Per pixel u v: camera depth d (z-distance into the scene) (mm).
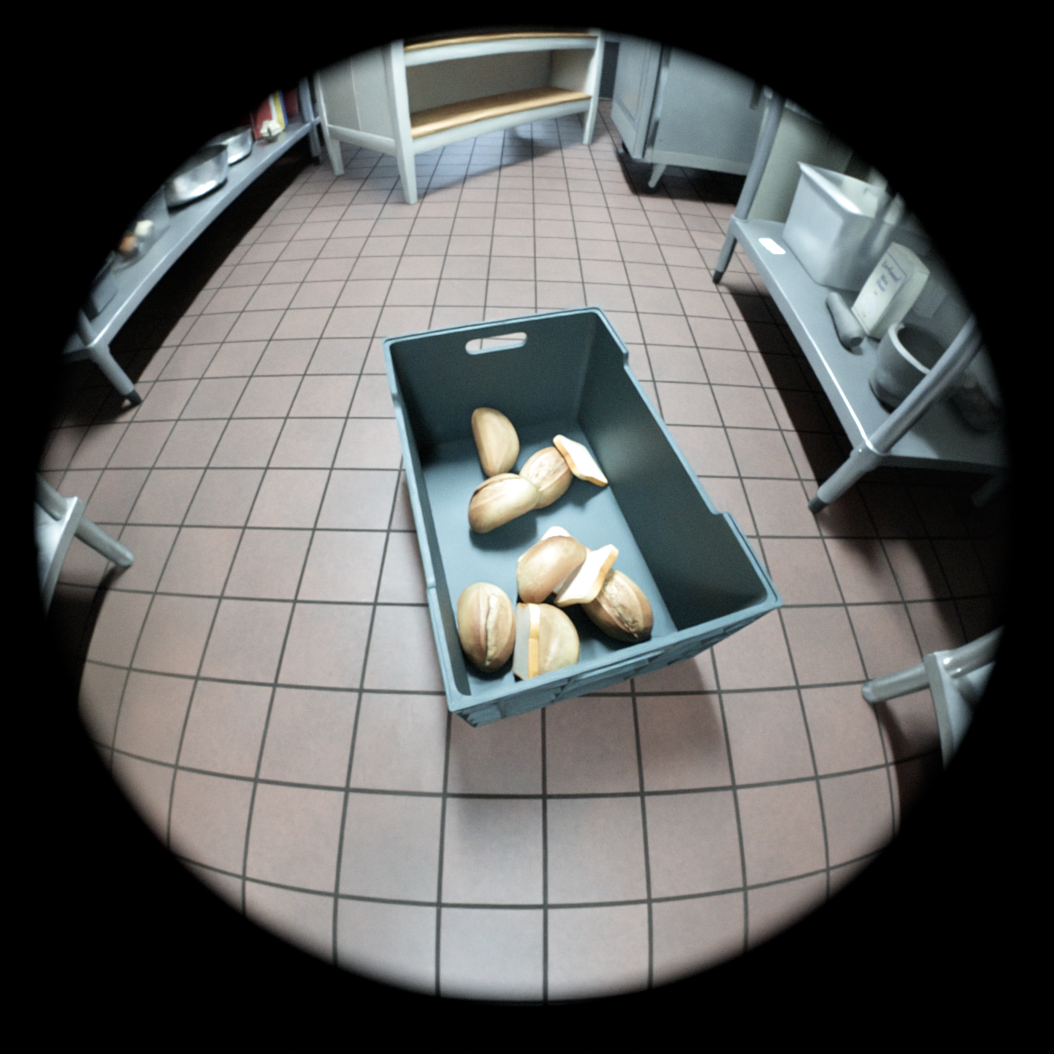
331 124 1558
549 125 2256
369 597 773
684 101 1364
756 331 1234
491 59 1617
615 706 691
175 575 776
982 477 902
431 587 504
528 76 1813
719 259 1291
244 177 1311
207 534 825
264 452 937
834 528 882
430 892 546
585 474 829
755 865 567
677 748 658
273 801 594
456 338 739
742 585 543
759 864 567
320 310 1217
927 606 790
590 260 1399
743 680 716
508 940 516
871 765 637
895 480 959
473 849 579
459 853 575
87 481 883
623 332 1195
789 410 1062
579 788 626
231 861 540
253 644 718
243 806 586
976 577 826
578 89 1864
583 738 664
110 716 629
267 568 794
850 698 698
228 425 977
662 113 1412
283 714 662
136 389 1042
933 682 538
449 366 785
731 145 1490
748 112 1364
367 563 807
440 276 1319
